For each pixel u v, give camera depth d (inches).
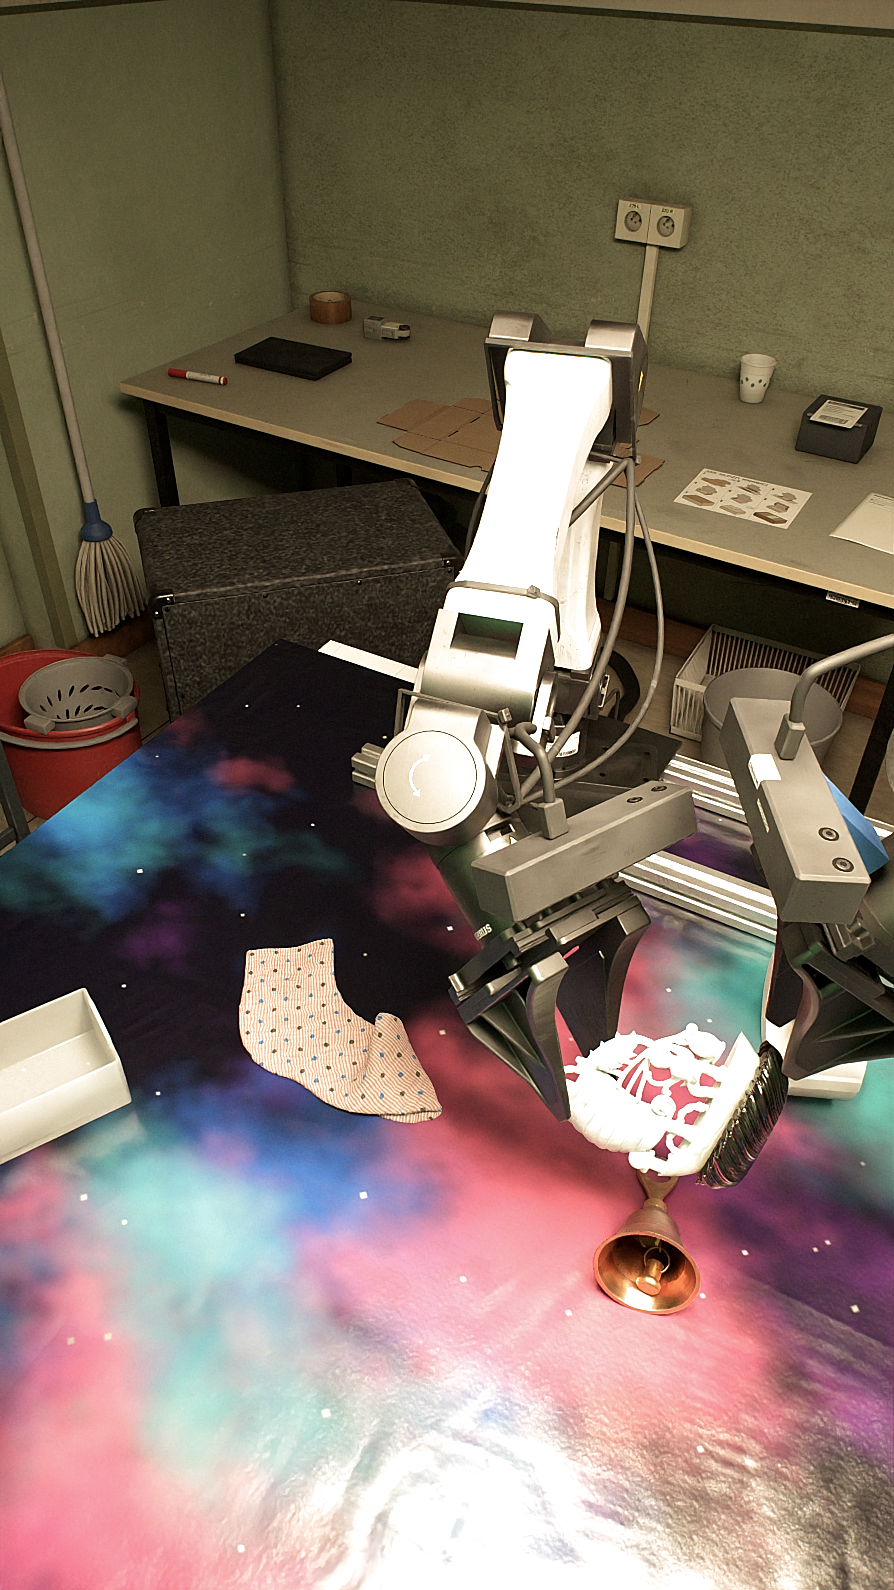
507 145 91.76
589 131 87.66
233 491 115.05
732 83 80.49
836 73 76.76
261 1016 33.01
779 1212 28.54
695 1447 24.23
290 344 94.45
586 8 82.86
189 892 37.14
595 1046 24.69
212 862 38.29
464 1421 24.56
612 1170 29.39
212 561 67.07
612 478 28.67
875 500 74.12
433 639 24.61
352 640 69.77
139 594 101.90
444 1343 25.86
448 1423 24.52
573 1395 25.02
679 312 91.83
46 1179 28.93
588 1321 26.31
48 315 84.18
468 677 24.27
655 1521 23.12
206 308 102.49
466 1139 30.04
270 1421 24.50
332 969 34.20
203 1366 25.38
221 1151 29.65
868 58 75.31
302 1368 25.38
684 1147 24.60
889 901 19.17
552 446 25.35
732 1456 24.10
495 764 22.96
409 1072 30.87
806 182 81.49
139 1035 32.55
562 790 39.39
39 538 95.03
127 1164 29.31
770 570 67.56
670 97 83.19
